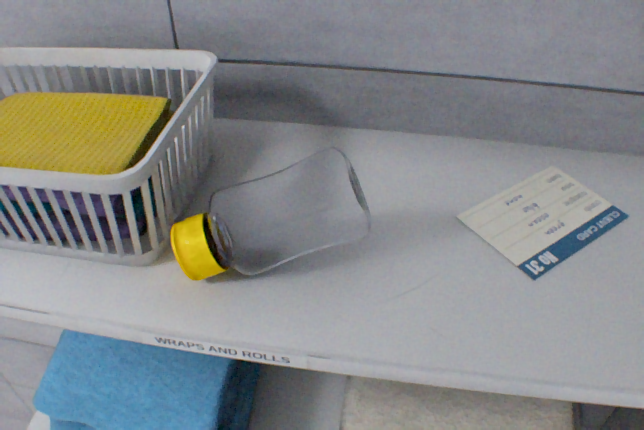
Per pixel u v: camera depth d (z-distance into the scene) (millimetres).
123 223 432
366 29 481
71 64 495
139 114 453
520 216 448
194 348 378
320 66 514
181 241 380
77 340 671
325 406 729
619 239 427
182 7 496
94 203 405
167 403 605
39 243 418
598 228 435
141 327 377
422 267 412
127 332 383
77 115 460
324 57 507
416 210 459
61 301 395
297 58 513
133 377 624
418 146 526
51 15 523
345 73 515
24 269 420
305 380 759
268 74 530
